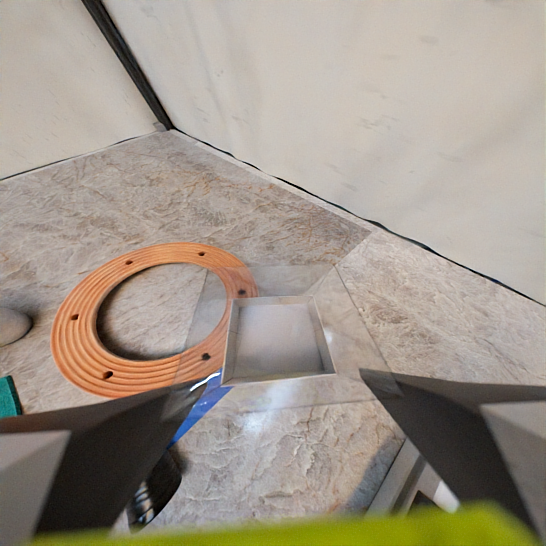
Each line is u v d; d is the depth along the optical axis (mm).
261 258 245
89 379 157
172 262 221
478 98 125
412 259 253
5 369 174
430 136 155
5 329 167
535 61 104
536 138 124
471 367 188
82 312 185
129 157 348
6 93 251
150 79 319
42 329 192
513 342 202
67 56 263
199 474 144
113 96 320
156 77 301
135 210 281
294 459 150
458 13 104
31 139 298
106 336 191
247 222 276
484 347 198
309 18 141
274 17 152
